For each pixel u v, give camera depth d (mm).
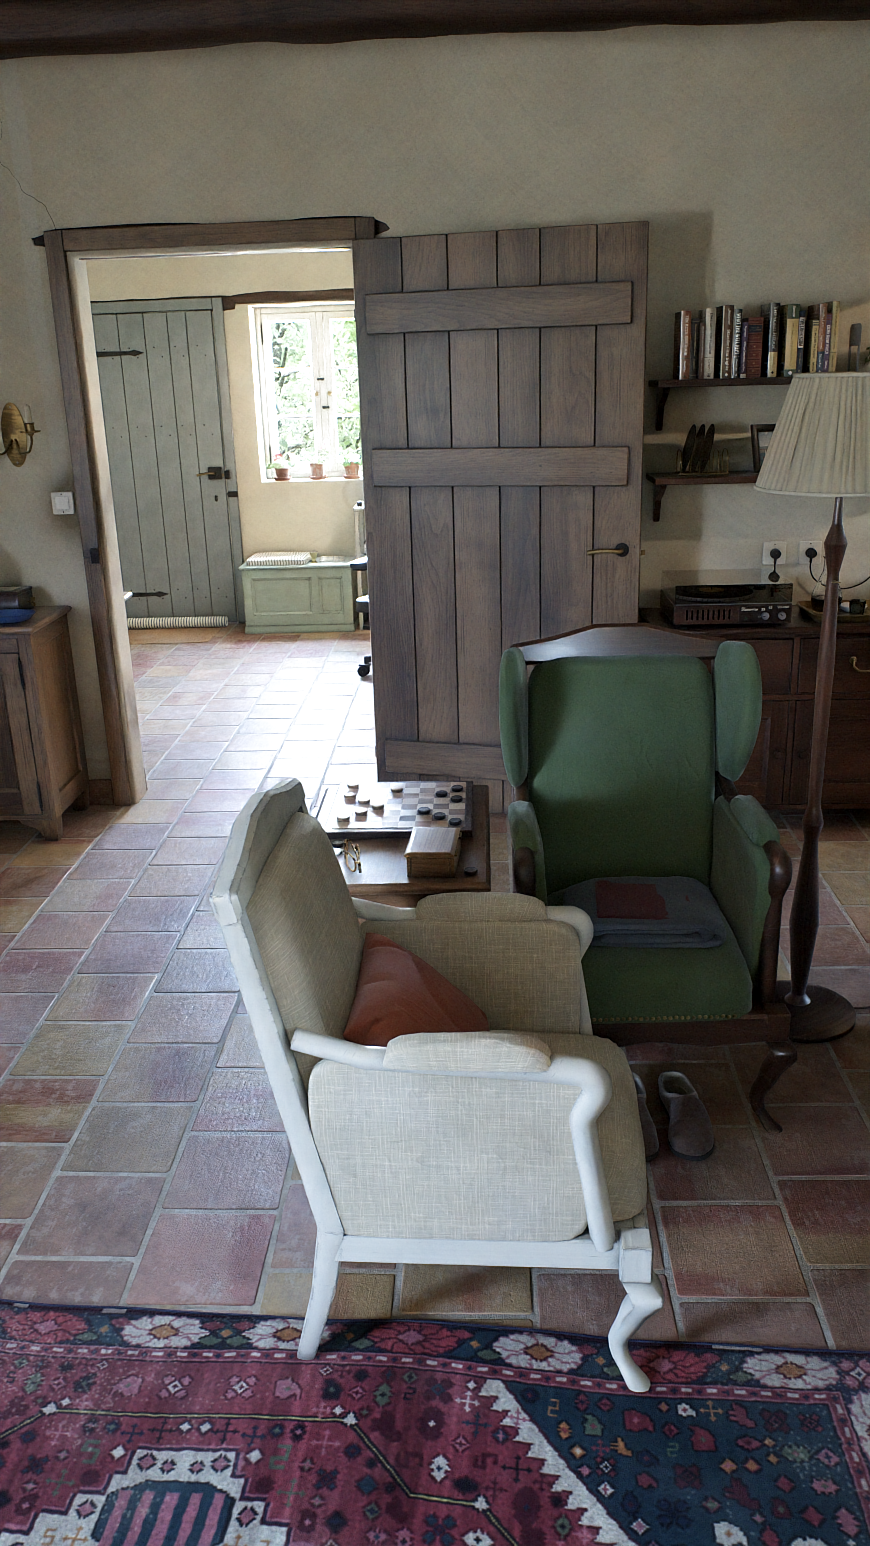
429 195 3953
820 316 3848
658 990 2485
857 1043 2925
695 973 2489
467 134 3886
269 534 7934
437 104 3860
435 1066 1771
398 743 4487
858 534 4272
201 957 3469
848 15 3332
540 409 3948
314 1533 1717
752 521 4272
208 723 5807
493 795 4461
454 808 2775
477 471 4053
